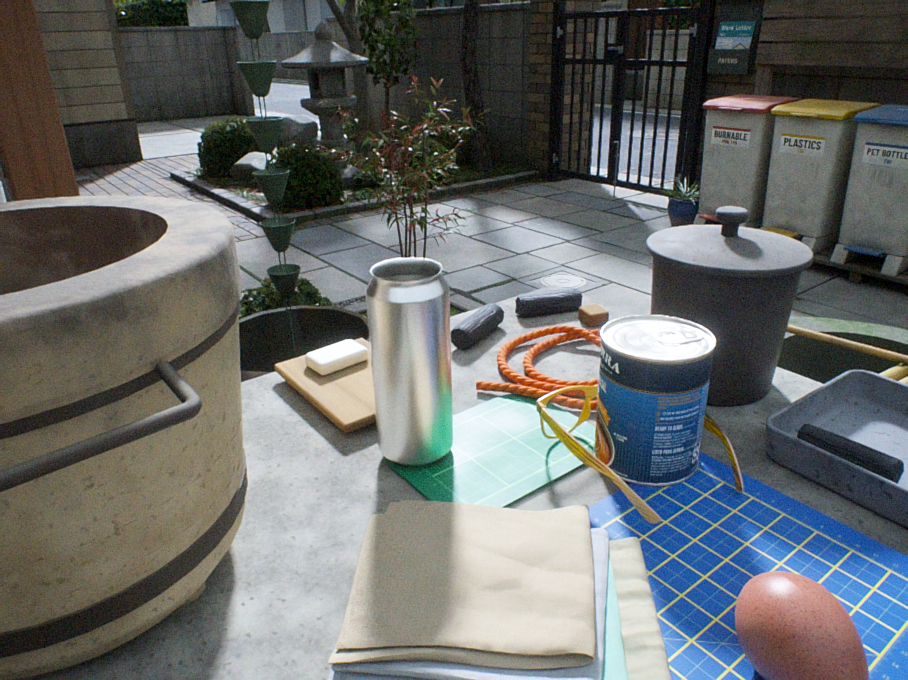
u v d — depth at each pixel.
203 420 0.378
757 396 0.652
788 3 3.269
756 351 0.622
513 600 0.406
